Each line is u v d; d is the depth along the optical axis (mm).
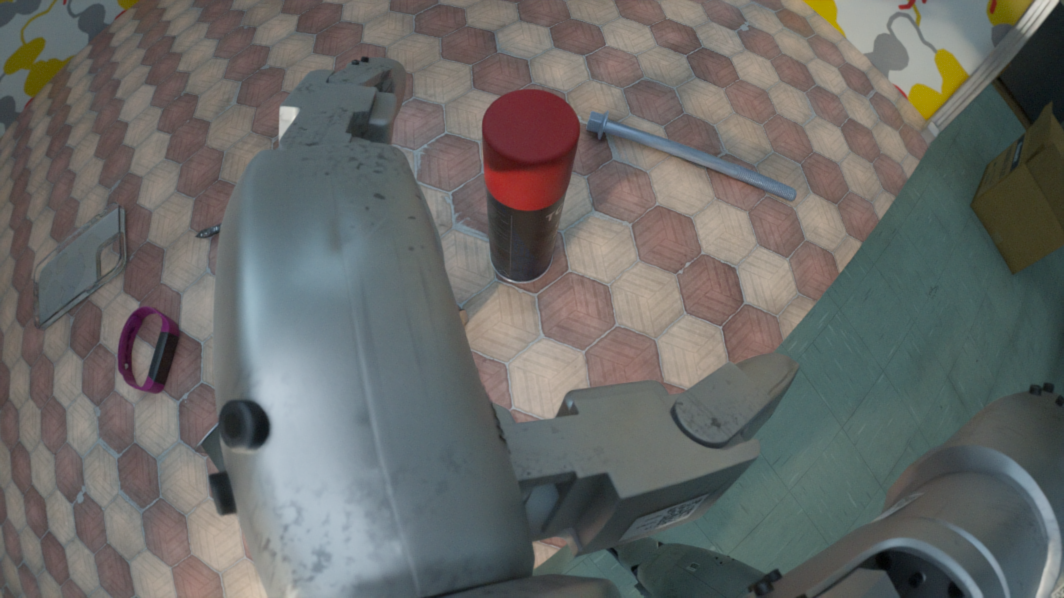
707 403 98
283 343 53
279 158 74
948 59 357
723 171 372
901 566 69
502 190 233
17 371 289
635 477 80
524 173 213
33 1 289
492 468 59
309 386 52
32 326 305
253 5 436
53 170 362
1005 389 1130
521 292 341
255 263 58
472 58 408
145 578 252
